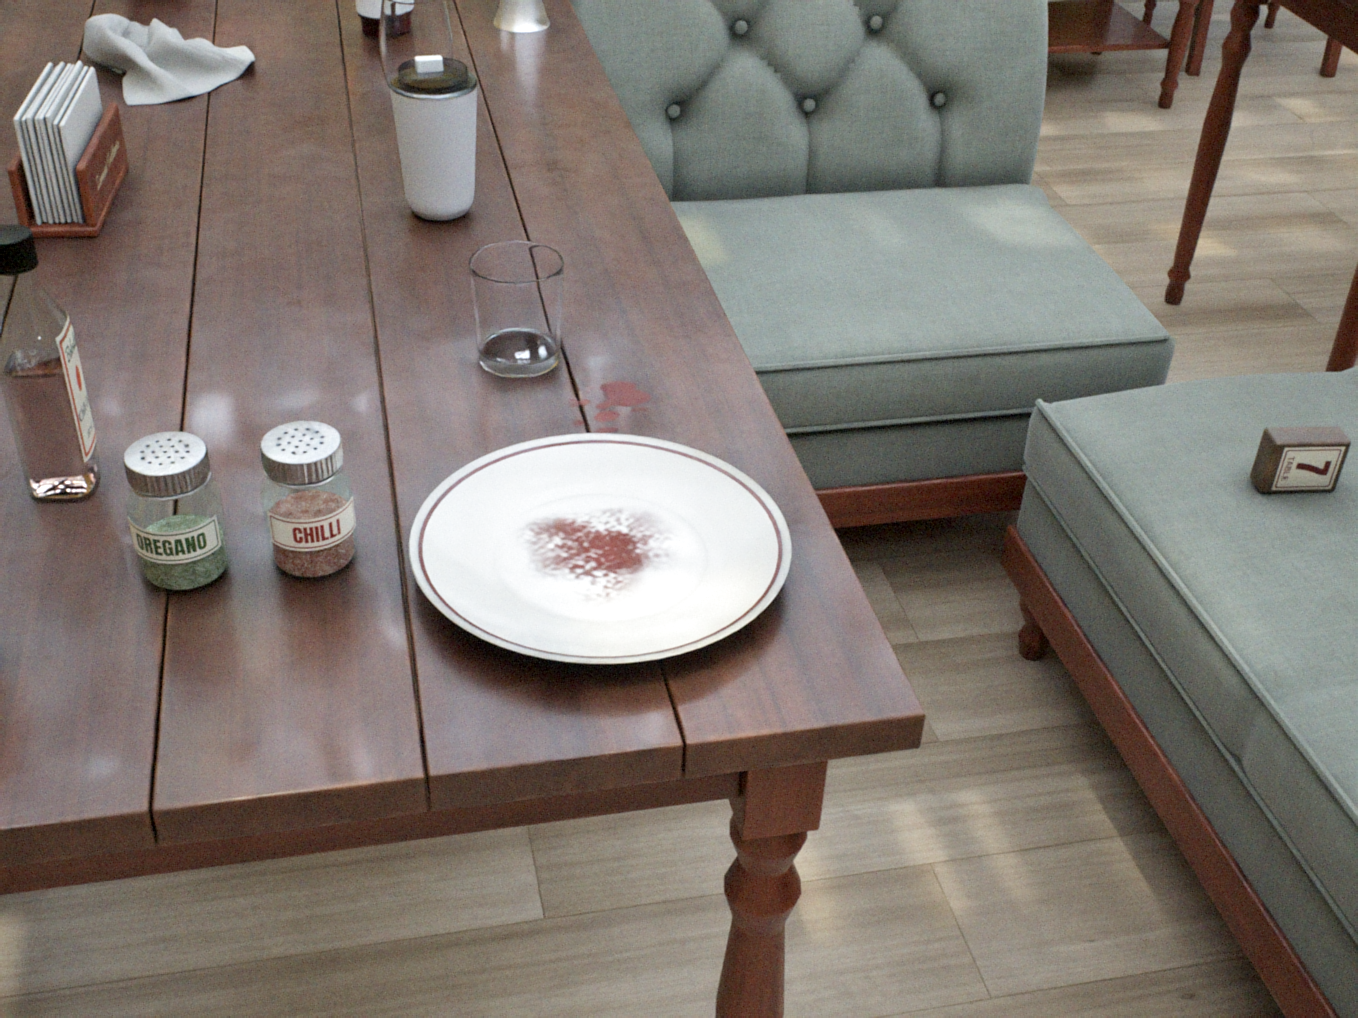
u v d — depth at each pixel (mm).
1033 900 1829
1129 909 1823
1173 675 1697
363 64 1906
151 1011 1659
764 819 1075
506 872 1834
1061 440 1919
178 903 1779
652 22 2315
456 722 960
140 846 905
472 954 1735
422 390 1281
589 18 2296
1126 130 3865
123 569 1072
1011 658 2188
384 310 1392
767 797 1063
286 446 1028
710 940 1763
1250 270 3239
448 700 976
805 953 1753
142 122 1729
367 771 923
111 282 1416
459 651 1014
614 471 1170
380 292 1419
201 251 1474
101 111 1570
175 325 1355
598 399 1280
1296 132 3897
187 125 1726
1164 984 1736
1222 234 3381
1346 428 1921
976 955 1760
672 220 1569
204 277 1431
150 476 997
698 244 2275
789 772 1053
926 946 1768
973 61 2428
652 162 2389
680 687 994
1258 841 1584
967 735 2056
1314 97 4110
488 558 1084
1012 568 2114
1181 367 2890
